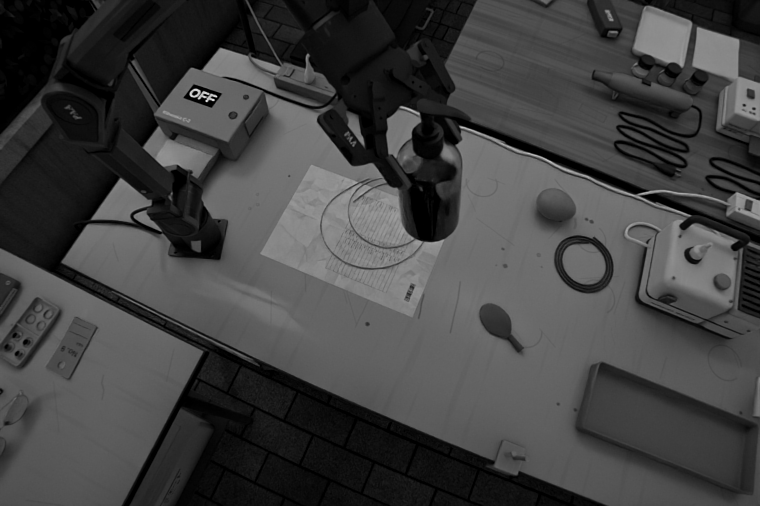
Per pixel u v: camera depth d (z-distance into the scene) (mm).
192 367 767
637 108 1020
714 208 924
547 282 847
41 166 1355
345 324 806
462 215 895
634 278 856
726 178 949
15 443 705
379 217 887
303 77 978
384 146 433
